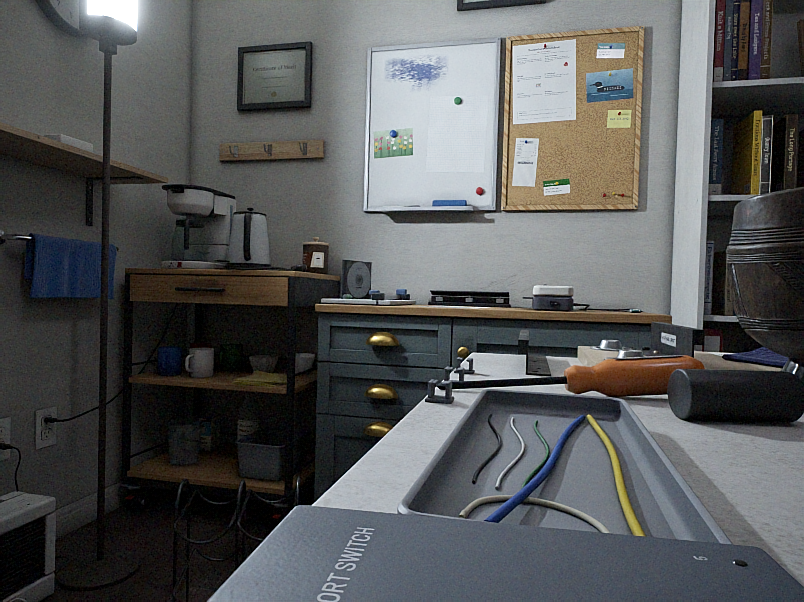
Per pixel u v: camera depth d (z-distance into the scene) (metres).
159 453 2.130
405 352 1.604
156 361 1.988
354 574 0.093
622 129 1.866
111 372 1.870
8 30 1.467
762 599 0.089
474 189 1.983
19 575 1.259
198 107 2.248
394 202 2.052
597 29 1.875
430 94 2.015
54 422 1.607
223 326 2.236
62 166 1.585
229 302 1.746
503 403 0.342
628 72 1.858
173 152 2.155
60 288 1.555
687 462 0.252
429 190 2.021
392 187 2.053
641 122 1.863
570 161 1.906
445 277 2.024
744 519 0.187
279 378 1.807
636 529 0.160
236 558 0.925
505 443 0.262
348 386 1.646
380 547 0.104
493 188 1.963
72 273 1.602
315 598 0.086
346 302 1.651
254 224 1.950
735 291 0.417
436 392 0.417
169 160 2.133
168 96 2.115
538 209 1.928
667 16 1.839
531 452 0.248
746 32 1.538
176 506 0.913
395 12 2.053
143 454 2.041
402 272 2.061
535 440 0.269
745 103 1.648
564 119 1.908
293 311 1.696
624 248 1.881
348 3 2.094
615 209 1.879
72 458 1.720
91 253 1.666
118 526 1.757
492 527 0.114
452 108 1.997
